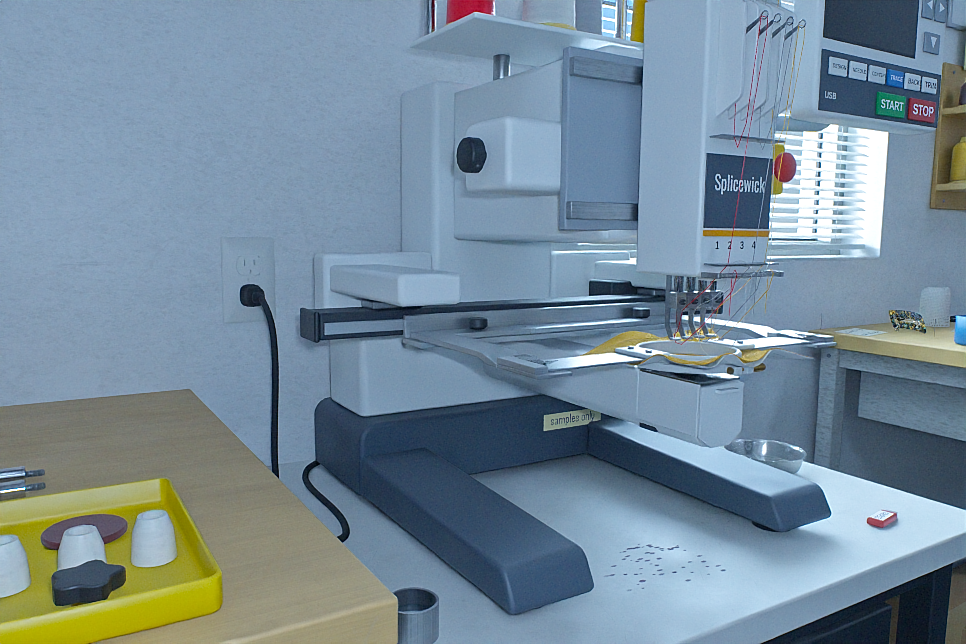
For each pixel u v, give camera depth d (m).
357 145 1.066
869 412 1.636
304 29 1.009
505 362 0.634
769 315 1.573
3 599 0.413
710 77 0.632
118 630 0.379
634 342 0.758
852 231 1.809
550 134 0.676
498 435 0.980
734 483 0.838
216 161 0.970
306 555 0.481
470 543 0.669
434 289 0.733
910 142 1.770
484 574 0.644
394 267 0.834
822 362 1.643
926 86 0.841
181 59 0.935
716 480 0.857
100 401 0.899
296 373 1.057
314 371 1.070
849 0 0.759
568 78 0.668
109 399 0.910
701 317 0.741
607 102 0.692
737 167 0.659
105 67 0.892
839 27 0.755
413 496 0.771
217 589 0.404
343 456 0.930
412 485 0.799
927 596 0.875
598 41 0.802
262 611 0.410
